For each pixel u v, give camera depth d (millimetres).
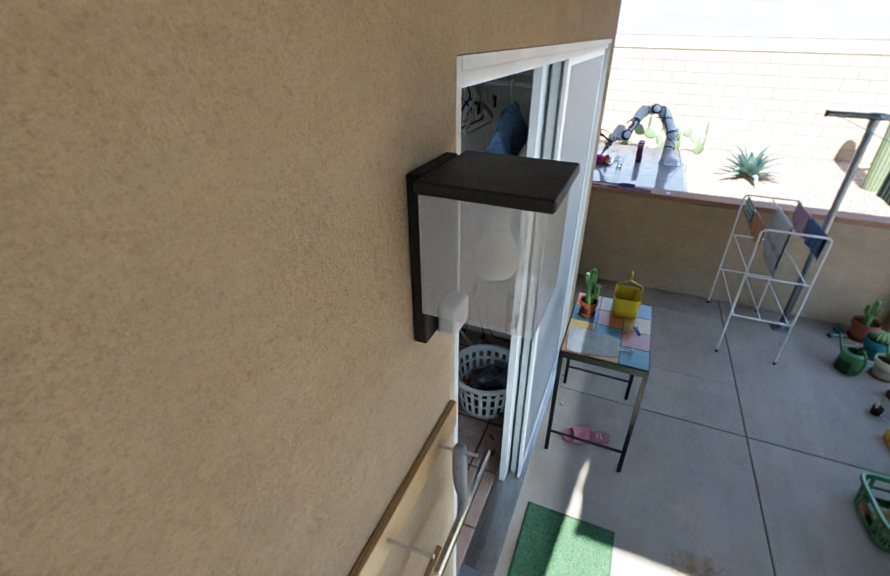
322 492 445
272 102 290
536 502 2223
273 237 314
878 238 3278
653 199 3737
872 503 2084
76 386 212
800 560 1999
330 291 391
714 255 3763
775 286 3696
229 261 282
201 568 312
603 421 2693
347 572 537
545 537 2066
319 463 430
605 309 2476
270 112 290
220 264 276
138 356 238
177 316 256
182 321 259
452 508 980
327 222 368
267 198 302
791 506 2228
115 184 211
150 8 210
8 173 174
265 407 341
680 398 2874
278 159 304
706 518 2165
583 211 2614
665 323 3613
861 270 3413
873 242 3301
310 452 411
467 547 2024
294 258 339
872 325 3399
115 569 250
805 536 2096
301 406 384
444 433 760
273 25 278
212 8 239
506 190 431
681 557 2002
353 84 365
